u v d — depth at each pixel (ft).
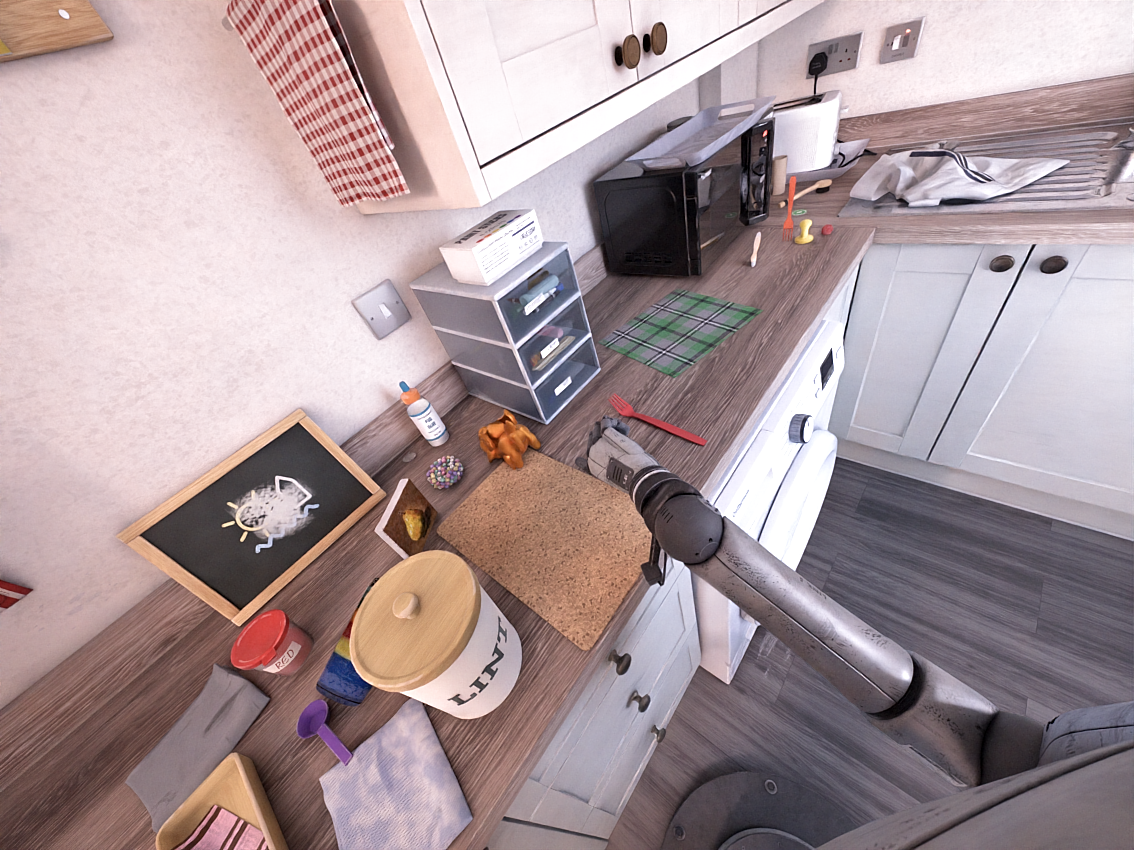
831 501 4.934
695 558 1.391
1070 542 4.008
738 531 1.390
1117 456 3.420
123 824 1.688
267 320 2.204
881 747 3.372
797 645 1.303
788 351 2.578
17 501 1.757
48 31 1.463
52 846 1.706
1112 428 3.319
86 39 1.523
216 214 1.941
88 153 1.628
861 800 3.201
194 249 1.921
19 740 1.939
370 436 2.753
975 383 3.677
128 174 1.715
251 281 2.107
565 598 1.826
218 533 2.198
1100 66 3.398
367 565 2.291
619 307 3.556
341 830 1.451
